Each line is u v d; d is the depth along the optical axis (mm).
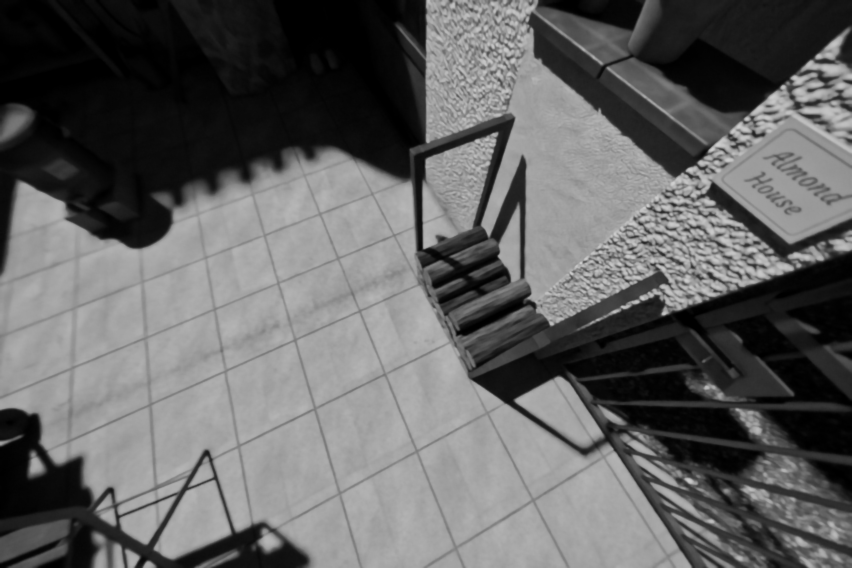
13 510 1057
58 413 1193
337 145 1807
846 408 415
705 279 475
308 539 996
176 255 1501
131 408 1192
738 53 1035
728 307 496
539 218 831
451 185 1341
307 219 1576
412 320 1314
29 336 1339
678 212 471
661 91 446
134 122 1962
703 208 436
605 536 975
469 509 1017
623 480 1038
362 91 2027
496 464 1071
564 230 755
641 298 607
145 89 2115
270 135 1865
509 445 1095
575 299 814
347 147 1799
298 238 1522
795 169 330
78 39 2109
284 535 1002
